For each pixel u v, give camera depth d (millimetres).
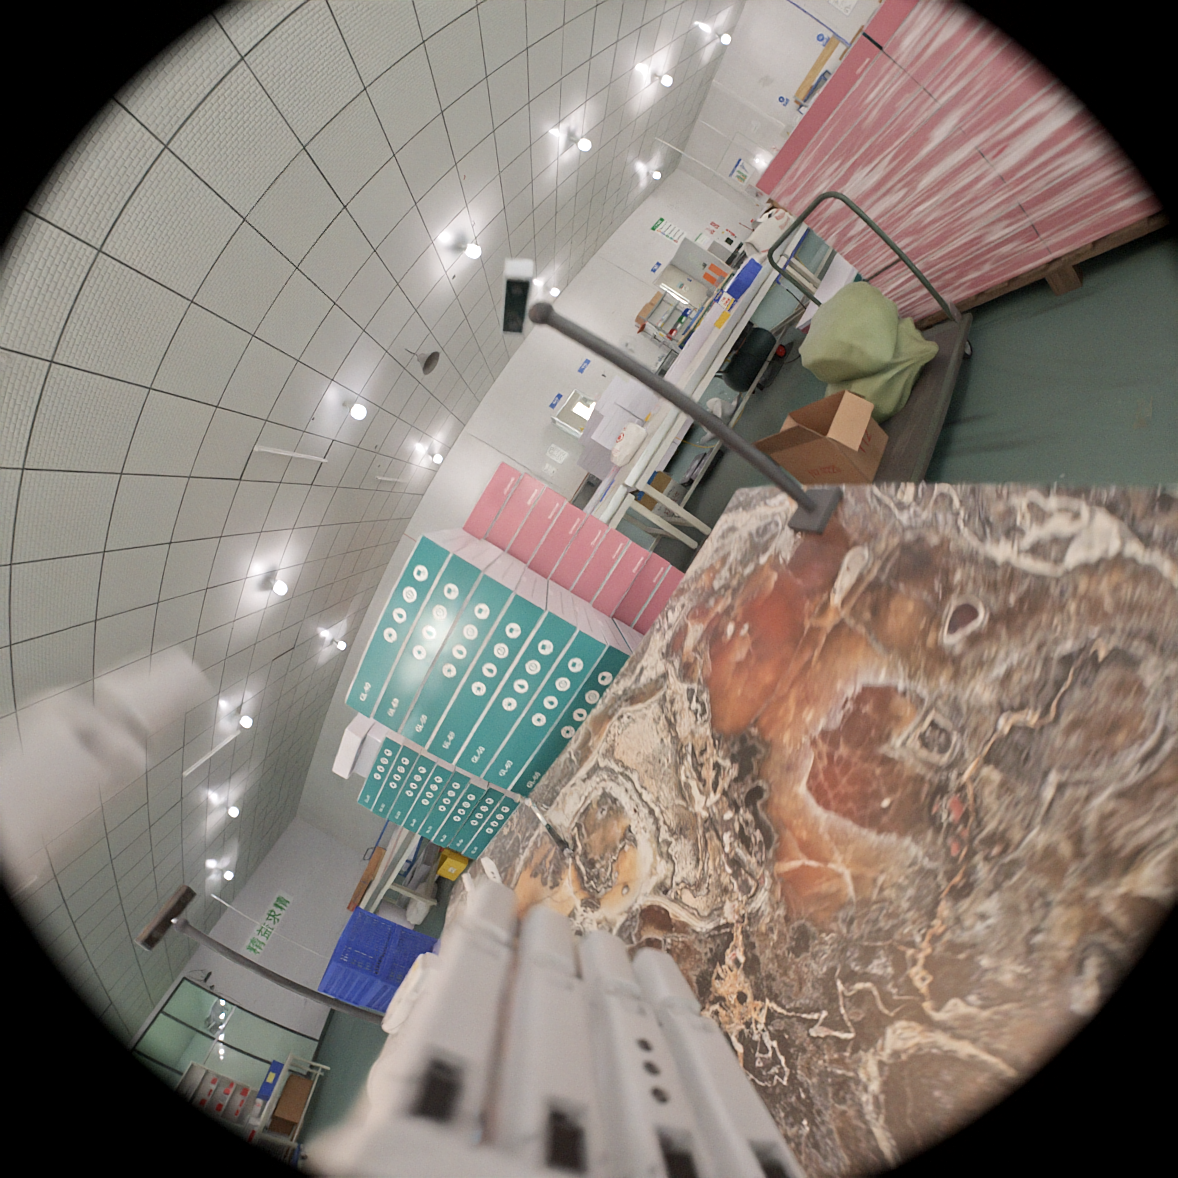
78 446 927
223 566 2673
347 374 3121
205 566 2410
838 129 630
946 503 224
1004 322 777
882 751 186
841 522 344
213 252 1112
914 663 198
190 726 2770
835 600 303
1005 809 100
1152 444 310
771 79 3590
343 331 2656
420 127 1599
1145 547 78
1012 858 84
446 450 7494
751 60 3381
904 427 983
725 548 566
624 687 618
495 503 1192
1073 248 430
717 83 4128
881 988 91
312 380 2683
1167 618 63
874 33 322
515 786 915
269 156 980
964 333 812
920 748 163
